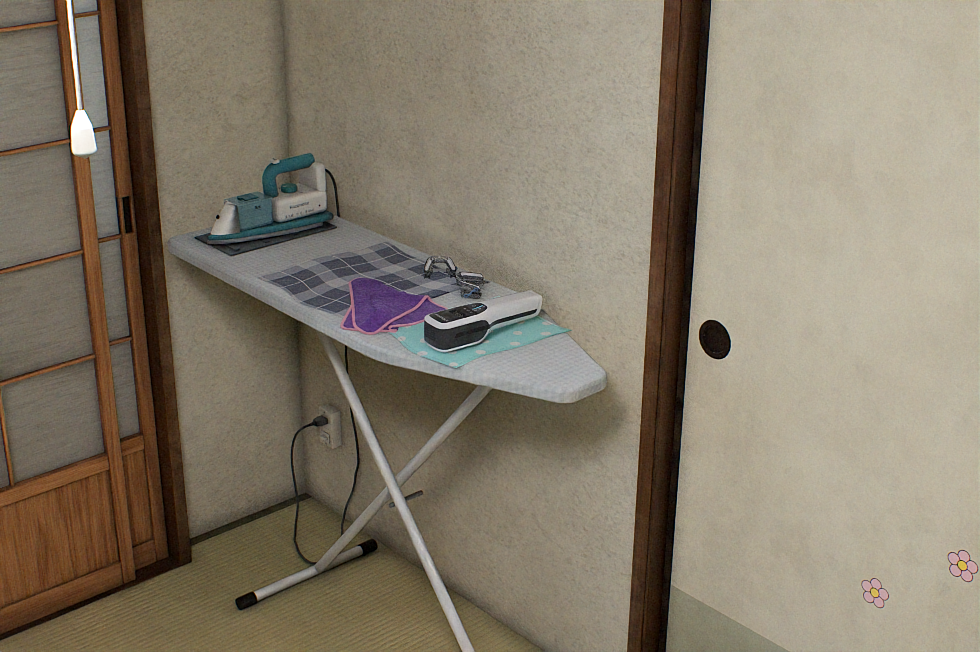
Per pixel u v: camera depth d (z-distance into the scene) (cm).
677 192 228.6
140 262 291.2
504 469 283.5
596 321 251.1
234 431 327.1
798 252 217.0
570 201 248.0
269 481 339.1
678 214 230.5
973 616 209.7
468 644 266.4
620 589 265.7
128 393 301.3
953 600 211.7
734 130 220.2
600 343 251.8
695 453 245.8
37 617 296.6
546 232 255.0
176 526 312.8
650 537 254.5
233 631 294.4
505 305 238.1
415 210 283.2
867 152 202.6
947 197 194.5
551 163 249.1
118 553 307.0
